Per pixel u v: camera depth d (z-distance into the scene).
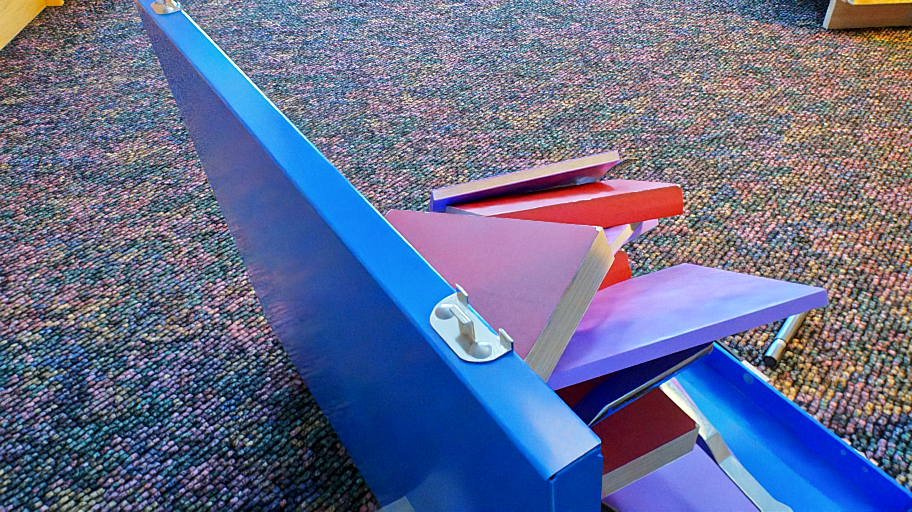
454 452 0.237
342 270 0.265
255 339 0.704
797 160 0.984
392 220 0.515
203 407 0.635
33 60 1.270
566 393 0.517
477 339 0.201
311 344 0.450
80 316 0.731
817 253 0.815
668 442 0.482
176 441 0.605
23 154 1.000
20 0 1.396
